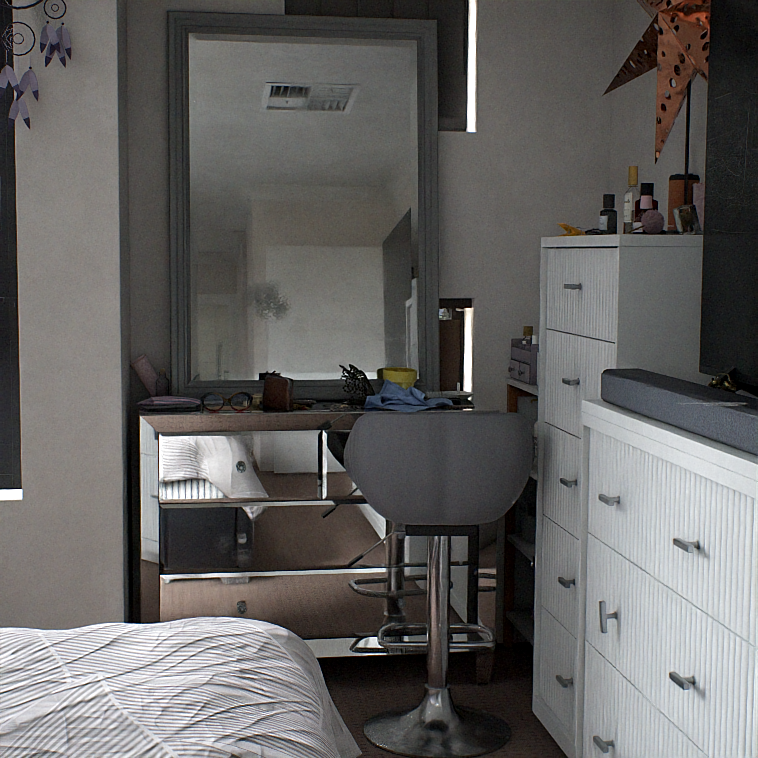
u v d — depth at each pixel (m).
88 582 3.385
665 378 2.439
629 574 2.483
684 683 2.134
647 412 2.376
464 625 3.583
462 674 3.911
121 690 1.955
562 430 3.189
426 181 3.976
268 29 3.899
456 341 4.170
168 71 3.852
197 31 3.873
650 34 3.057
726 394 2.168
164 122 3.909
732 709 2.020
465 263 4.092
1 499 3.336
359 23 3.937
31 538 3.352
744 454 1.989
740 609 1.987
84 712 1.860
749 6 2.437
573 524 3.098
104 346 3.335
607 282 2.838
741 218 2.478
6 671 2.033
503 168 4.082
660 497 2.316
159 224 3.935
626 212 3.052
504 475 3.185
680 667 2.229
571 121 4.101
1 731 1.773
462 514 3.217
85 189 3.291
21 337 3.301
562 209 4.124
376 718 3.489
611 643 2.586
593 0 4.076
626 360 2.749
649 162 3.786
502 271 4.112
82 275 3.310
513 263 4.116
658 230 2.796
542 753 3.298
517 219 4.104
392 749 3.294
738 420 1.988
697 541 2.143
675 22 2.967
